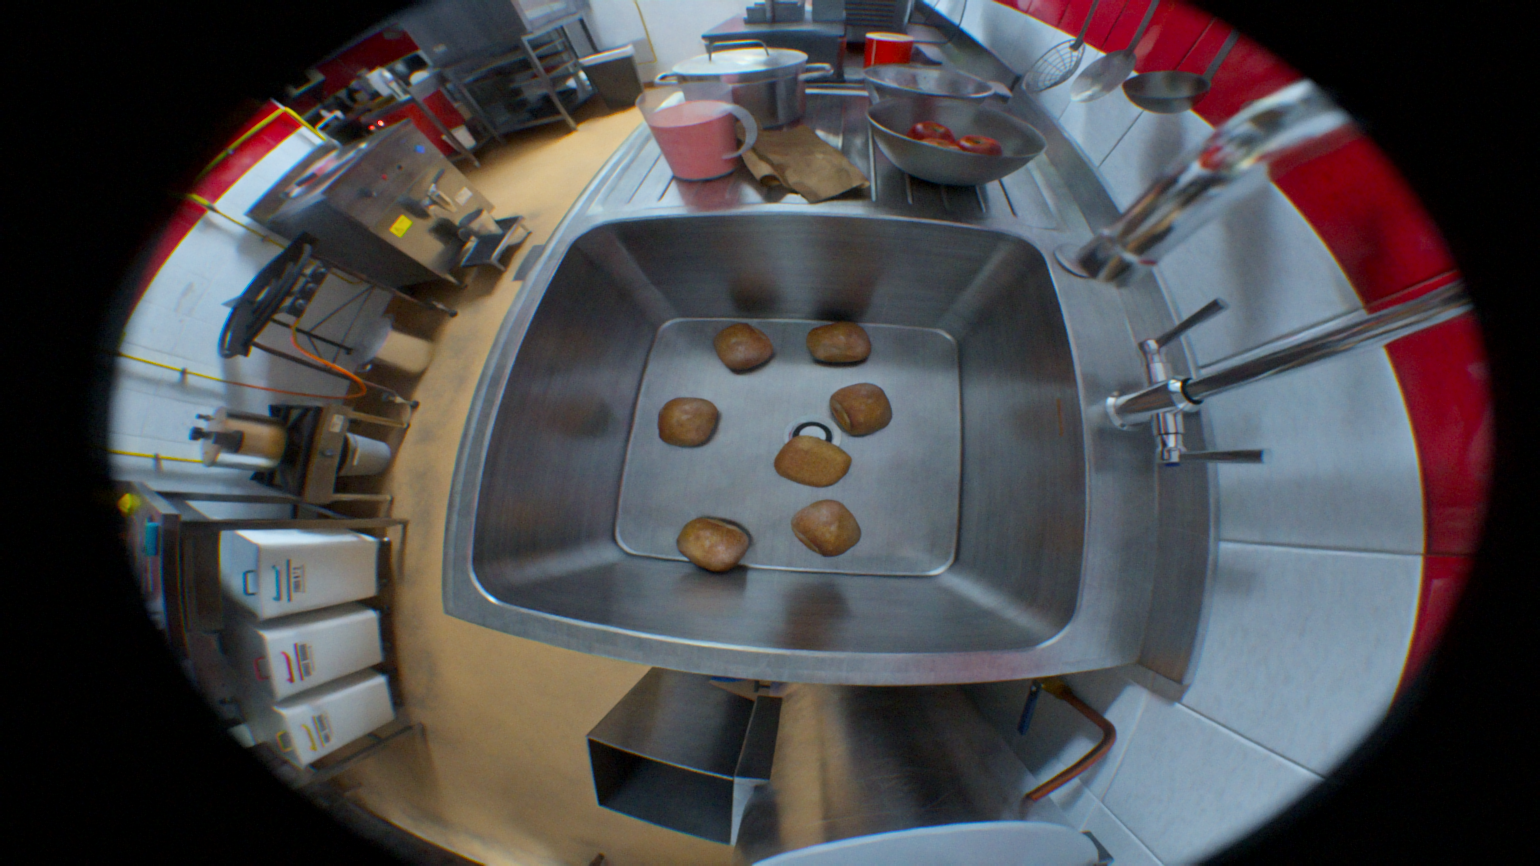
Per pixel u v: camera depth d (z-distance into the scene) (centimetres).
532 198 156.9
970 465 54.0
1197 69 12.5
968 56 53.8
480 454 30.7
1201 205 5.9
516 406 34.7
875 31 50.6
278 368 86.6
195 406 54.2
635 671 99.8
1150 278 28.3
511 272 141.3
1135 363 31.4
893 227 38.1
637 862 71.0
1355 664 7.6
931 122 33.8
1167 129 20.0
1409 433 8.3
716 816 29.0
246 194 46.2
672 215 37.5
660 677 50.4
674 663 25.7
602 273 45.0
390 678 94.6
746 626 30.9
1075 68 23.6
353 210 70.7
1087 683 30.3
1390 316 7.0
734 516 56.3
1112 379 31.0
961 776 21.9
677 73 32.6
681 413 54.9
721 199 38.6
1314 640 10.9
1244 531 19.3
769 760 30.9
